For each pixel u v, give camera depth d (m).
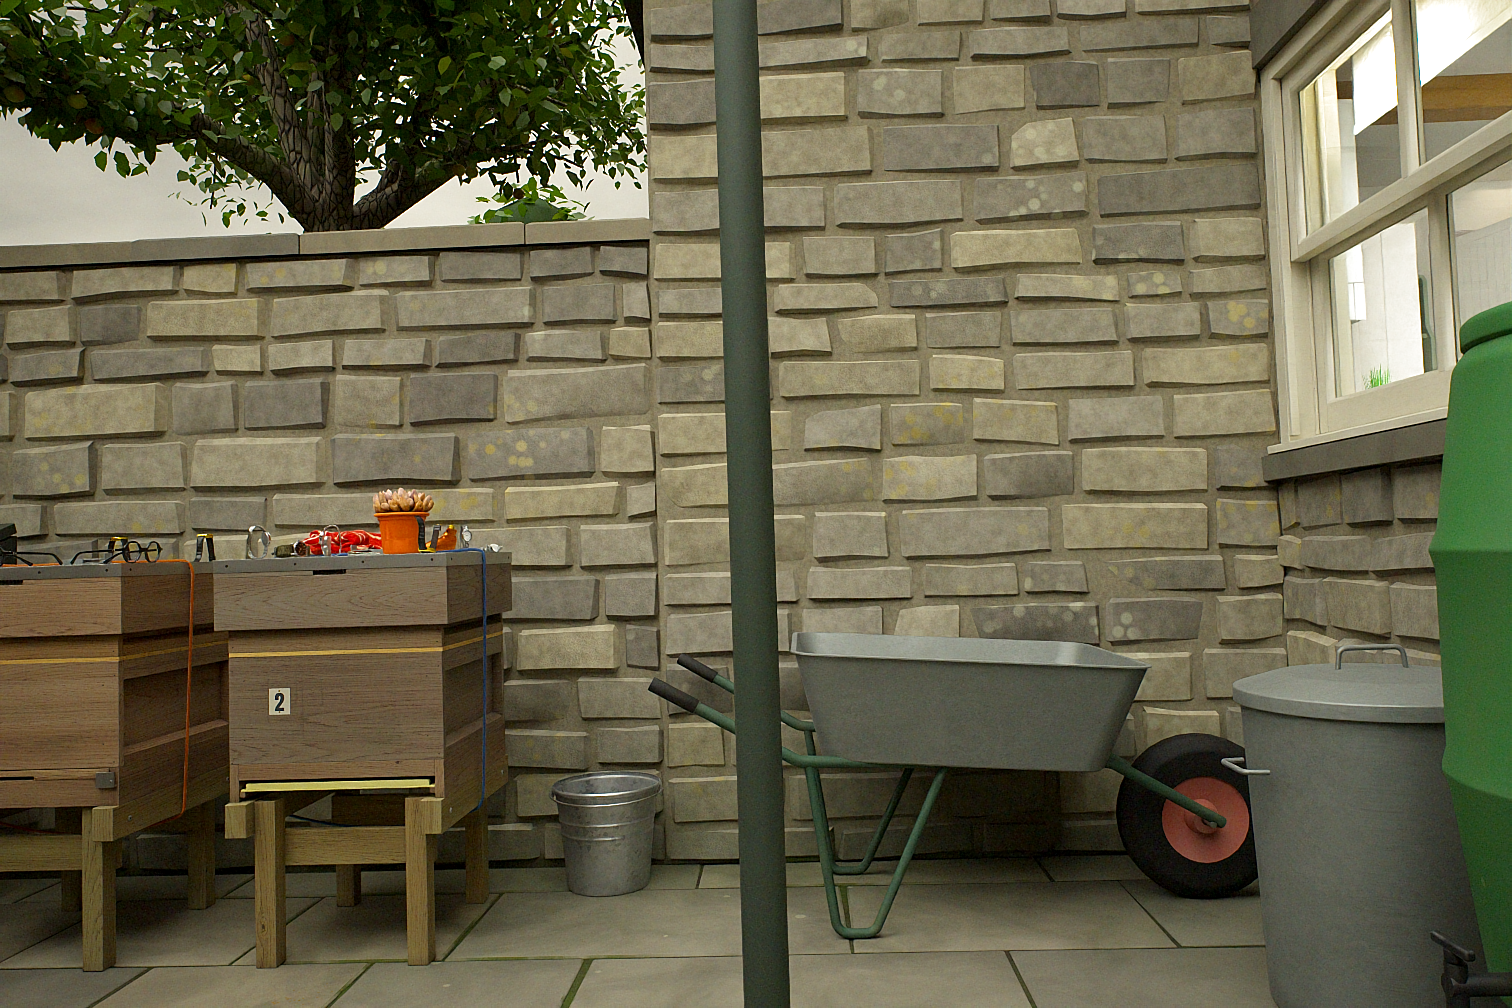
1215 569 2.853
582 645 2.934
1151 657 2.852
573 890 2.671
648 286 2.994
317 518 2.985
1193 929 2.285
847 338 2.938
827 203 2.959
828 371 2.919
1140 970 2.078
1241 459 2.877
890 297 2.938
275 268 3.020
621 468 2.956
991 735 2.280
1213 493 2.881
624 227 2.980
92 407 3.024
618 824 2.630
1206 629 2.865
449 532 2.591
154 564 2.368
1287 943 1.843
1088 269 2.922
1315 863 1.778
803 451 2.930
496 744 2.606
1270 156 2.873
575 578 2.952
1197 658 2.862
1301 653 2.742
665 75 2.994
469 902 2.611
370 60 3.514
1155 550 2.880
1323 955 1.775
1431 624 2.179
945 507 2.908
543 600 2.947
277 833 2.258
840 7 2.960
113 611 2.249
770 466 0.973
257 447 3.003
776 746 0.955
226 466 2.999
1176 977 2.040
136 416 3.012
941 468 2.905
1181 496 2.884
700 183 2.974
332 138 3.831
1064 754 2.283
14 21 2.941
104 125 3.438
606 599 2.938
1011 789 2.850
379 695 2.238
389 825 2.454
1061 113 2.944
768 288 2.955
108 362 3.032
